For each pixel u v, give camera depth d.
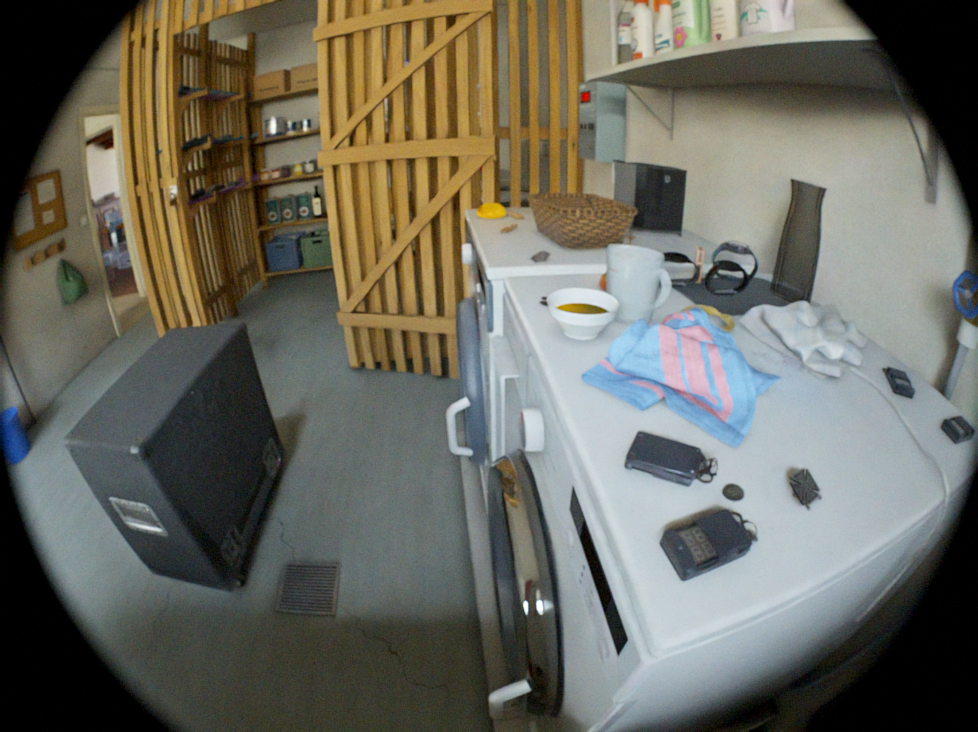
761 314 0.537
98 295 2.556
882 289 0.505
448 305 1.967
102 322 2.620
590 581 0.309
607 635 0.264
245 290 3.367
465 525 1.411
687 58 0.632
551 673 0.417
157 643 0.830
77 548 1.040
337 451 1.741
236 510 1.133
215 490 1.033
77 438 0.723
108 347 2.671
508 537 0.503
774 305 0.596
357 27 1.407
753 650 0.246
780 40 0.381
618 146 1.477
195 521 0.902
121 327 3.032
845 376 0.412
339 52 1.496
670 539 0.239
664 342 0.398
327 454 1.722
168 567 0.946
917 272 0.421
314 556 1.261
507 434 0.813
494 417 0.890
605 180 1.732
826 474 0.282
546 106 2.473
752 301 0.608
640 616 0.215
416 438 1.825
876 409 0.349
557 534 0.439
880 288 0.510
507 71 3.343
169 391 0.932
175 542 0.879
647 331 0.411
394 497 1.523
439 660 0.964
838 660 0.495
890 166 0.430
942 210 0.344
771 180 0.758
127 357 2.505
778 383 0.407
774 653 0.282
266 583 1.138
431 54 1.431
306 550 1.280
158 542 0.884
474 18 1.326
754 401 0.344
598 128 1.439
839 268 0.606
